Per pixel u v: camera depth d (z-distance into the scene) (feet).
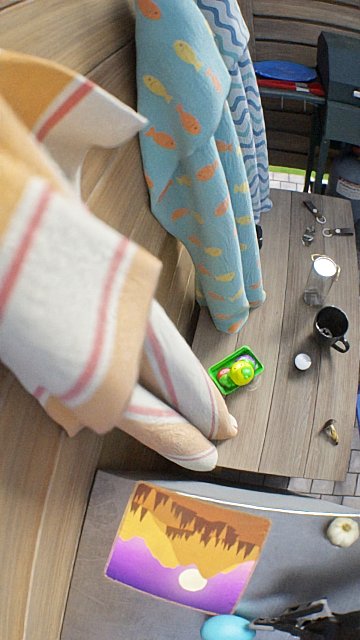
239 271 2.195
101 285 0.614
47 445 1.077
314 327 2.458
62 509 1.193
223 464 2.374
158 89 1.126
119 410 0.788
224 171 1.621
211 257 2.062
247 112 2.173
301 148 5.096
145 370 1.036
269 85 2.901
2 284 0.422
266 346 2.728
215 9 1.355
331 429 2.284
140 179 1.522
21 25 0.484
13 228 0.399
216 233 1.834
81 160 0.928
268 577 1.139
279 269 3.024
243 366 2.348
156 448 1.332
